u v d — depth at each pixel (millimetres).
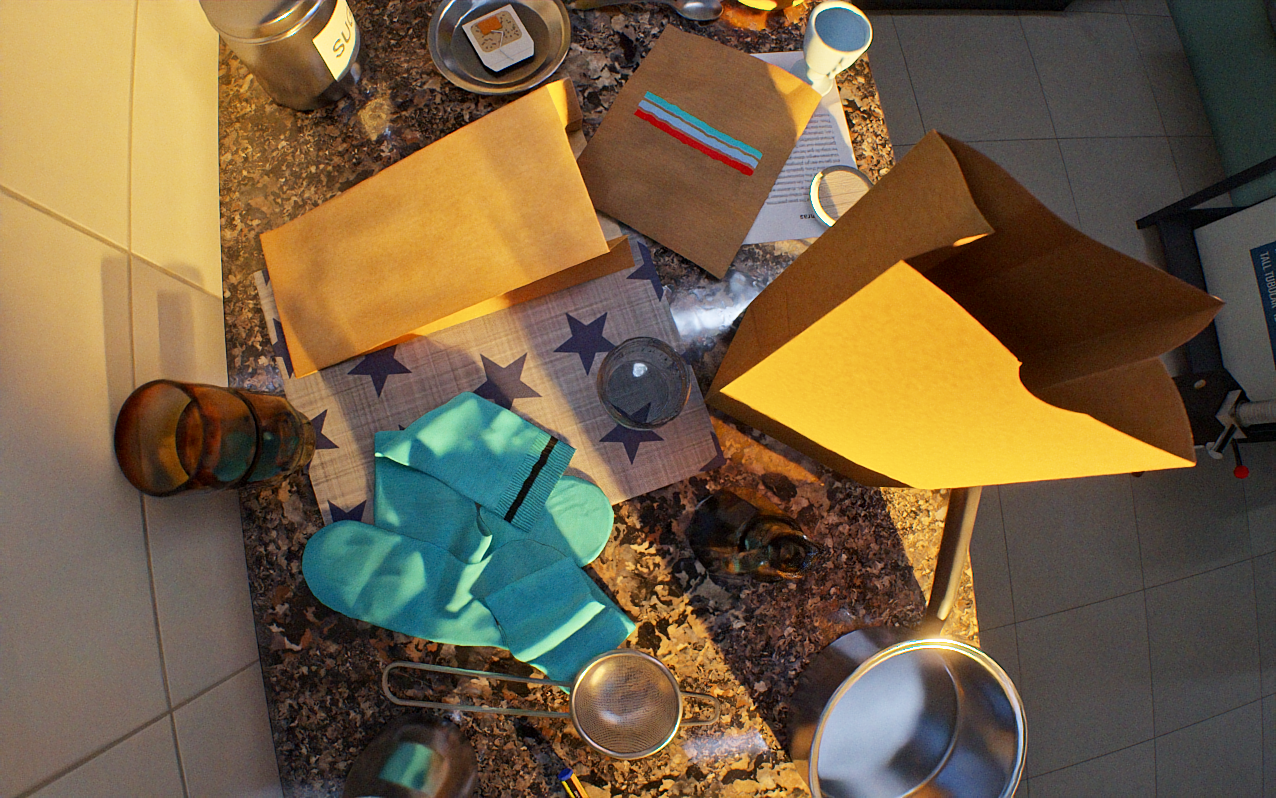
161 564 367
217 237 489
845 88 512
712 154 496
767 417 437
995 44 1460
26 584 260
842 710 468
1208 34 1386
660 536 480
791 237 499
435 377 485
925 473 368
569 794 453
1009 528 1360
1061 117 1446
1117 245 1420
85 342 324
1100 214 1426
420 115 505
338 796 460
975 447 290
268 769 445
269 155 501
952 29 1461
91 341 329
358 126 504
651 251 497
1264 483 1375
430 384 485
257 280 490
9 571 251
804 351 310
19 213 279
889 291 226
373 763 388
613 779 464
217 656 410
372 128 504
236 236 495
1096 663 1335
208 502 432
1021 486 1368
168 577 372
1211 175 1443
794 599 477
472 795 440
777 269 497
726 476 484
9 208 273
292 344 485
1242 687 1331
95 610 303
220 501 449
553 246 443
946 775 453
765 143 495
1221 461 1378
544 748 466
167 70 425
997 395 232
